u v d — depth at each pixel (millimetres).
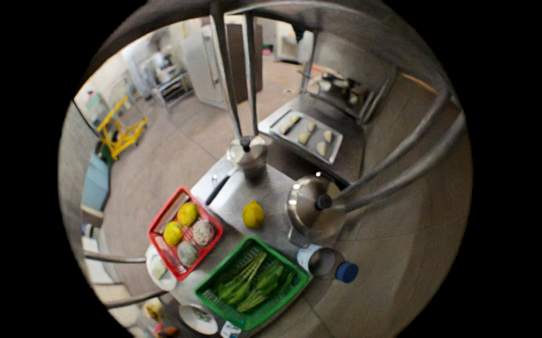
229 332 131
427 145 110
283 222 424
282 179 507
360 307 87
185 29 458
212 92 940
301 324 160
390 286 68
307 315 188
